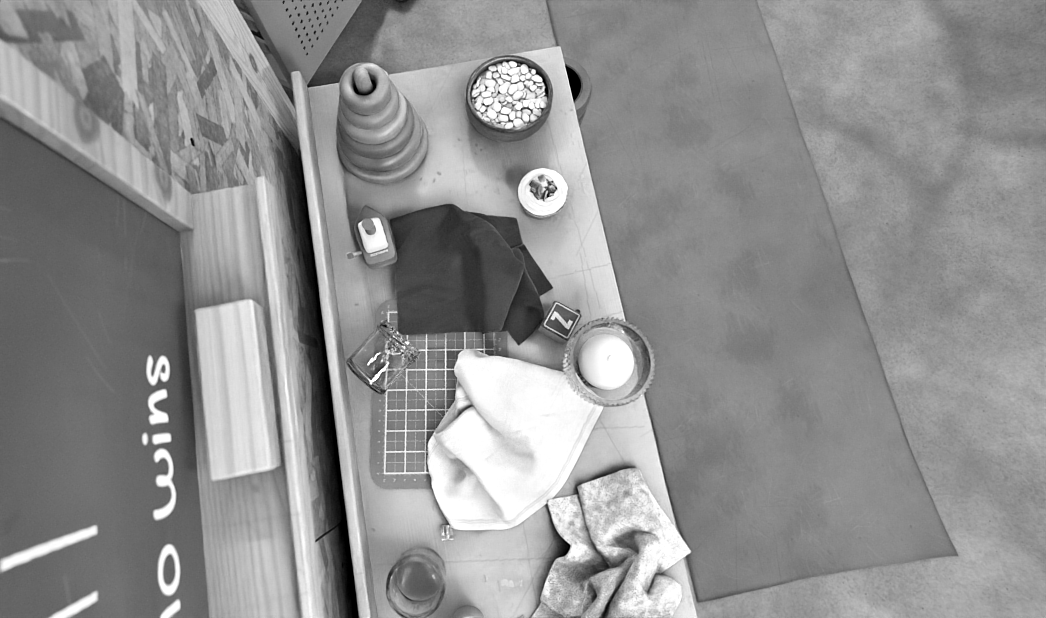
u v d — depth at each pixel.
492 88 0.828
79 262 0.316
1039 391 1.538
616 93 1.723
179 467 0.382
